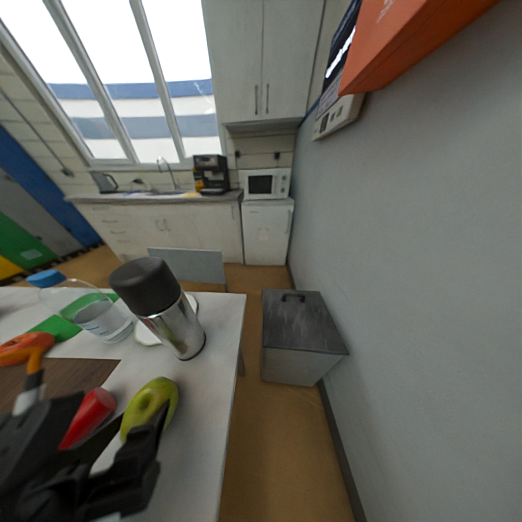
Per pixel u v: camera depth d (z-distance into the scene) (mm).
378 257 398
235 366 298
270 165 1588
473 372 236
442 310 266
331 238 659
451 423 264
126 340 356
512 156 209
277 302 669
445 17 244
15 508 113
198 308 427
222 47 972
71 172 1843
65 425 129
